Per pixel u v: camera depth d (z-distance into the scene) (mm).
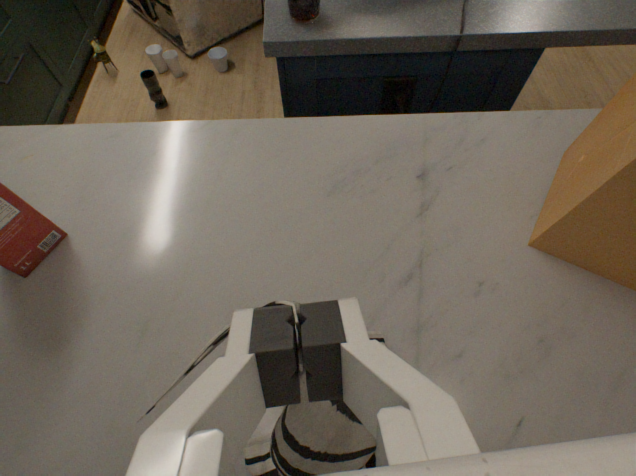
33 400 494
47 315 551
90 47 2199
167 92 2041
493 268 580
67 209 644
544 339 525
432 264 584
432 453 53
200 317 547
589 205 465
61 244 610
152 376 507
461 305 551
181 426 59
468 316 542
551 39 785
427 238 607
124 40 2278
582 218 489
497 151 697
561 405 483
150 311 552
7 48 1515
